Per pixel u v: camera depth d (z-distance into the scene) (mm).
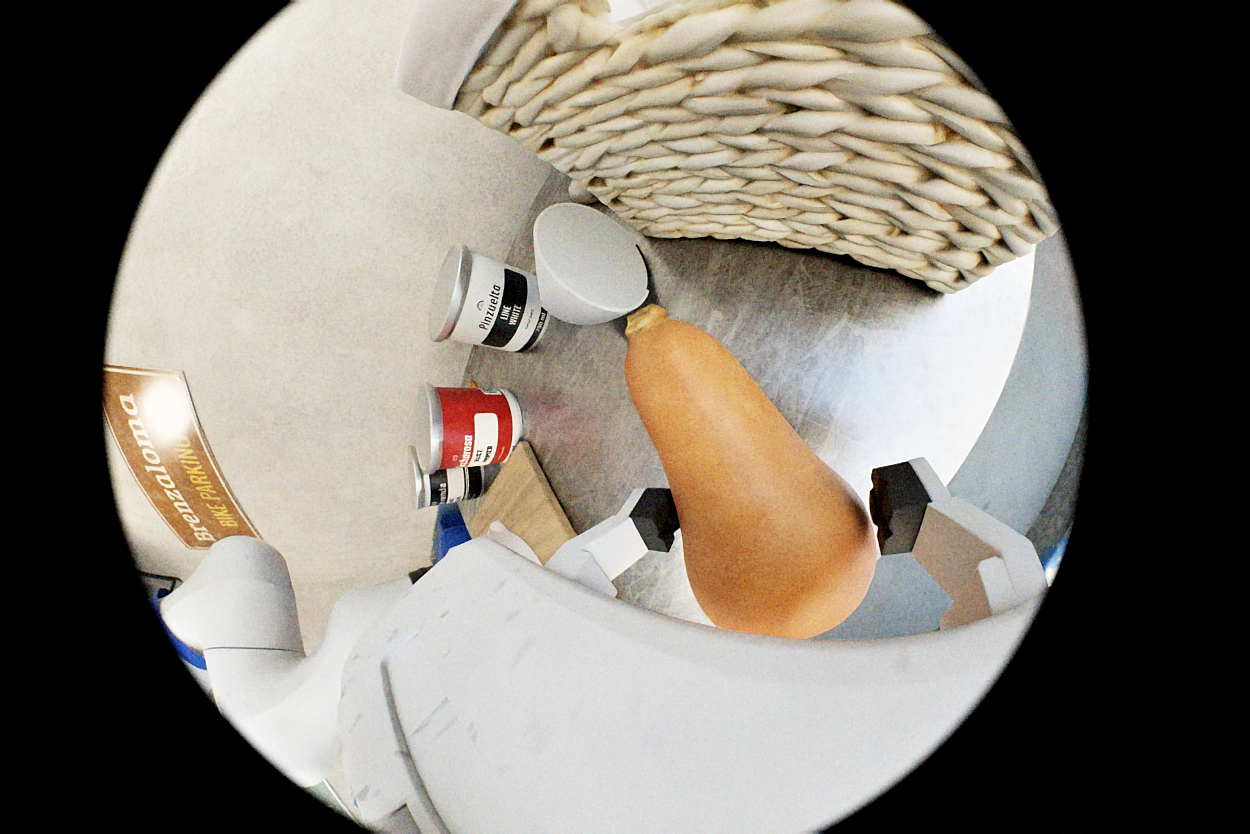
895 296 77
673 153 83
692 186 103
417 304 330
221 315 107
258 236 111
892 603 342
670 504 78
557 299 150
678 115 58
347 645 83
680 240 172
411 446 320
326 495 365
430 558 813
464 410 247
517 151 270
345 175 155
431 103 56
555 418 258
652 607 168
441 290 227
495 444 271
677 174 98
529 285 250
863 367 93
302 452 290
